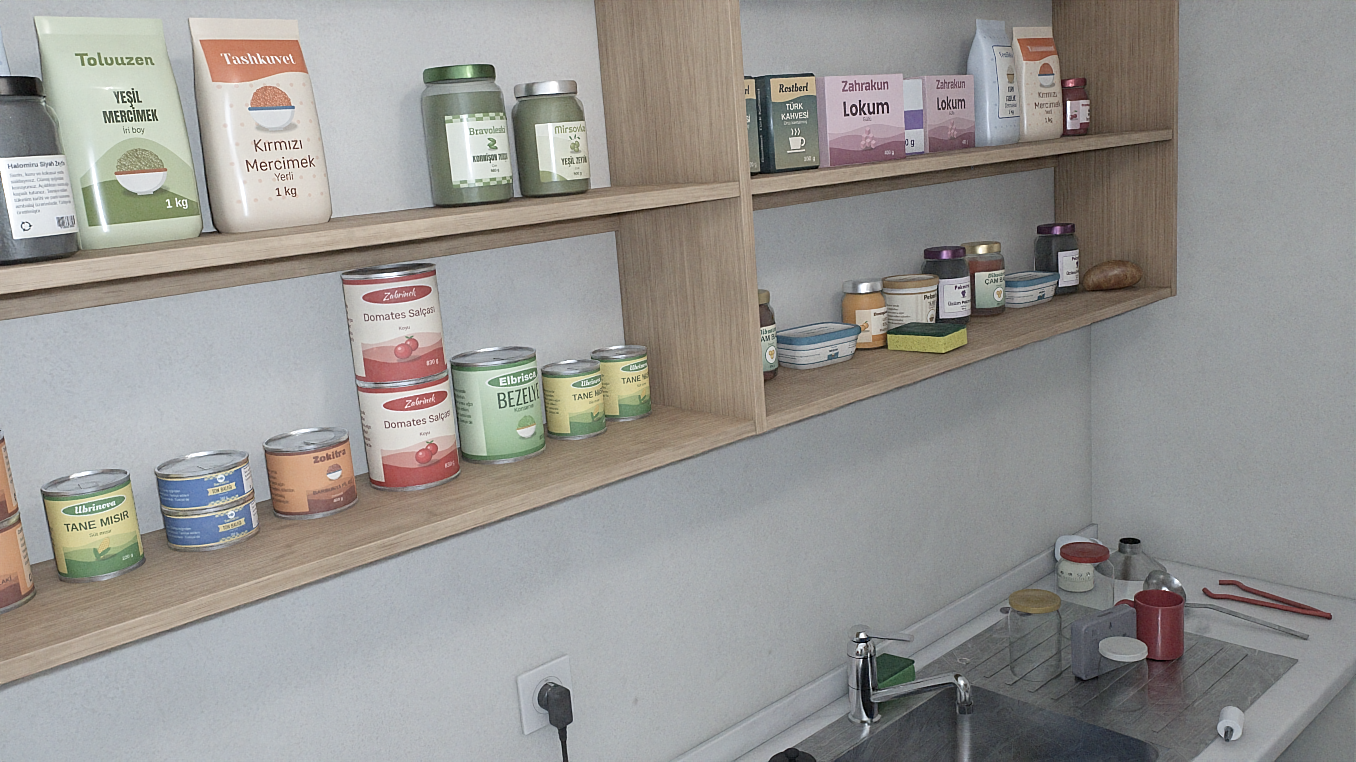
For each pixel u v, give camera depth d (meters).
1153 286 2.186
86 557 1.026
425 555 1.391
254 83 1.098
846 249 1.876
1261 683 1.882
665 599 1.673
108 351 1.125
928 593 2.133
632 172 1.490
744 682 1.808
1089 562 2.045
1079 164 2.246
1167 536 2.420
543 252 1.467
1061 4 2.209
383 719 1.373
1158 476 2.409
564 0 1.451
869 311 1.779
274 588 1.013
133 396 1.145
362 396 1.232
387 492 1.235
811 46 1.772
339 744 1.337
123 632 0.929
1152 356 2.367
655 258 1.490
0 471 0.969
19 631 0.928
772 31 1.711
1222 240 2.220
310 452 1.152
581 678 1.578
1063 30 2.216
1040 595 1.969
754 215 1.722
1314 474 2.181
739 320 1.401
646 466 1.300
